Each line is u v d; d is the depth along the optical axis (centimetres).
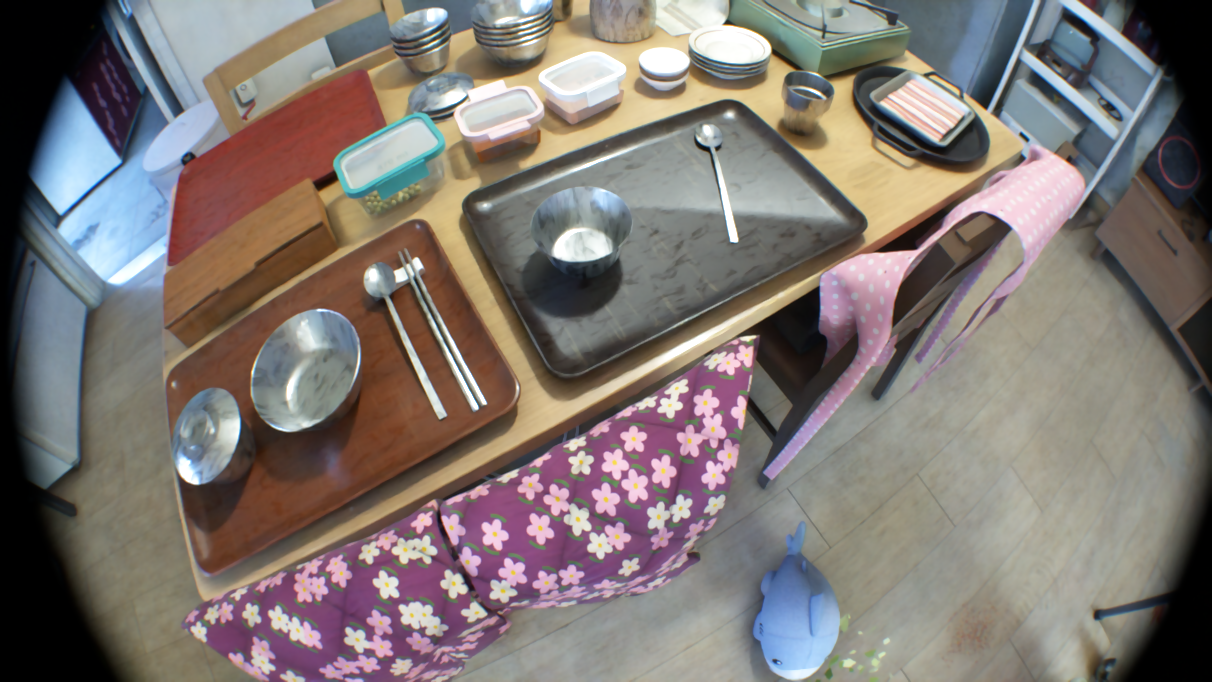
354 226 65.1
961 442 121.5
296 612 27.3
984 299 144.0
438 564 29.8
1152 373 126.8
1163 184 110.6
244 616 26.7
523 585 30.0
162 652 90.4
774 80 79.4
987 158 71.3
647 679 97.8
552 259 53.7
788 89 65.7
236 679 90.8
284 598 27.7
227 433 42.5
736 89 77.7
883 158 69.9
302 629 26.9
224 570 40.2
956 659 93.1
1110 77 129.3
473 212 63.3
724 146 69.4
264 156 74.3
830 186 63.7
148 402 130.9
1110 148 145.9
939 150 70.2
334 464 48.2
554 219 58.6
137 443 123.3
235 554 42.3
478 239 59.8
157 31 104.3
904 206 65.0
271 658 25.6
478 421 49.8
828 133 72.4
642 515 32.0
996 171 72.9
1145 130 124.9
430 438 49.6
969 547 107.2
